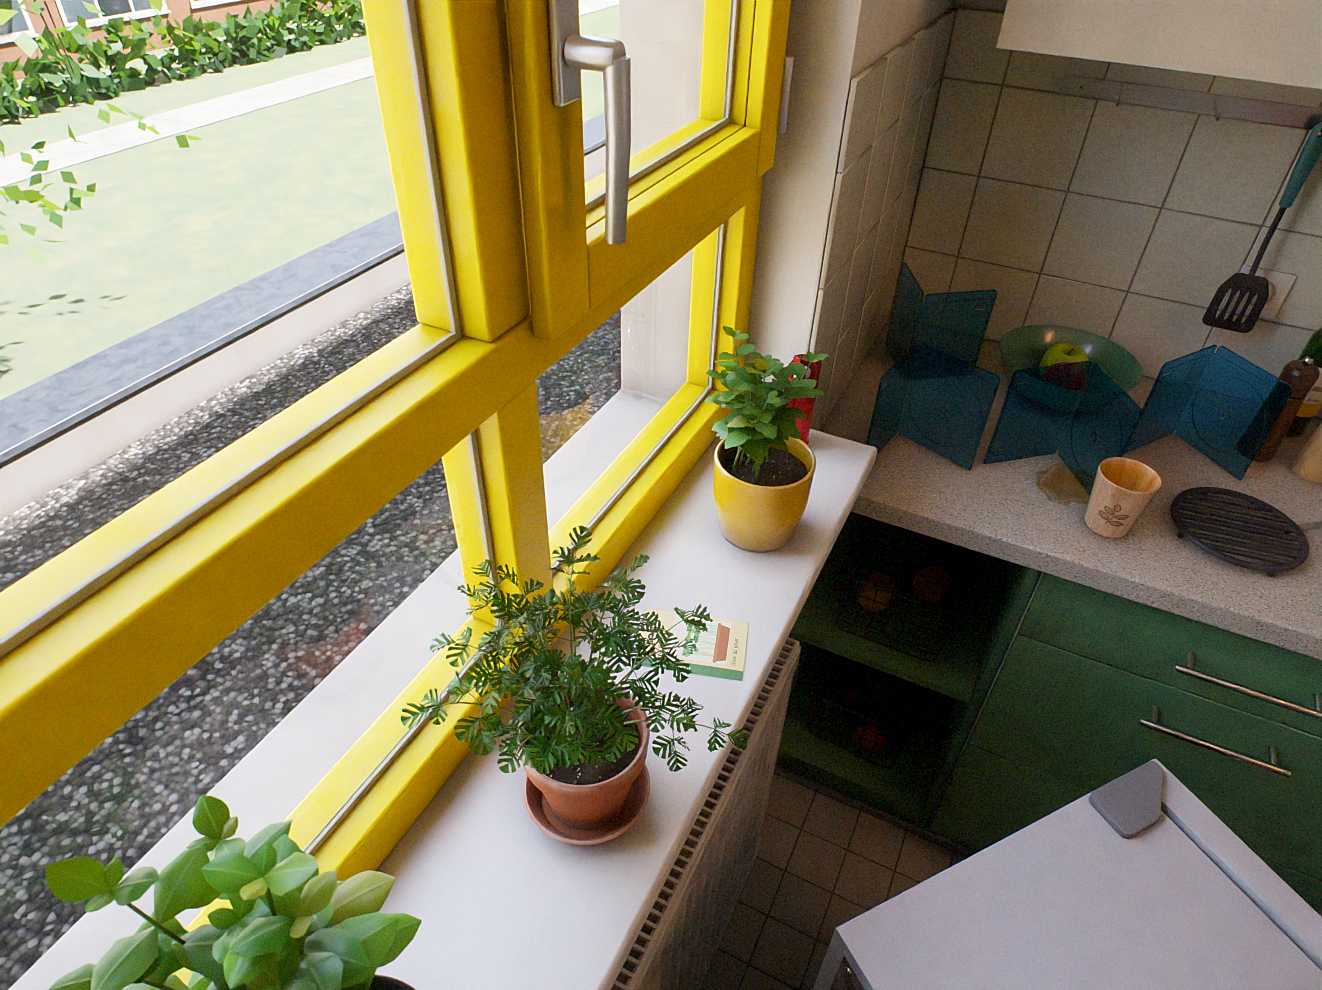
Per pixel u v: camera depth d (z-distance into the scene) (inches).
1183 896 32.45
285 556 18.78
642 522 40.00
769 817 70.82
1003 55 52.98
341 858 25.26
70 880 14.91
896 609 63.21
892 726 71.88
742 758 42.04
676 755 24.21
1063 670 50.49
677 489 43.15
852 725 71.86
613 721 23.89
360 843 25.72
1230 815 51.00
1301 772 46.91
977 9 52.46
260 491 18.54
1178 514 47.06
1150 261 55.89
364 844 25.91
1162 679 47.62
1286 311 53.90
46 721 14.61
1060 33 40.96
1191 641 45.36
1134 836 34.39
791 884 66.35
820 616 62.46
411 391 21.91
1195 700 47.41
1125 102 51.35
